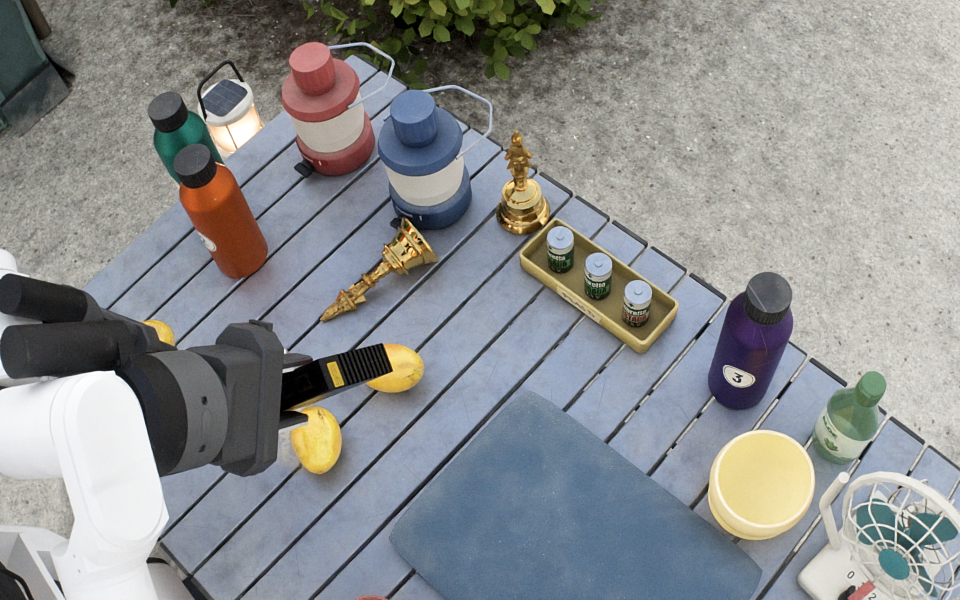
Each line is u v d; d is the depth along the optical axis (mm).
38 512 1827
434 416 1087
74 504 509
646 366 1094
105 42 2566
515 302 1155
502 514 992
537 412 1048
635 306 1071
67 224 2220
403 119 1075
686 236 2029
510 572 956
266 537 1029
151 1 2637
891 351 1839
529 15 2355
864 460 1004
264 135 1334
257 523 1038
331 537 1023
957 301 1880
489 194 1241
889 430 1019
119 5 2651
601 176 2131
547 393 1089
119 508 519
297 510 1043
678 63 2292
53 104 2435
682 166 2126
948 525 729
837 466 1006
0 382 696
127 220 2204
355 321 1162
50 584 851
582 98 2256
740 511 987
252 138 1333
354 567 1003
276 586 998
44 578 853
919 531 758
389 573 996
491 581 953
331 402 1108
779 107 2194
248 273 1202
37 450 520
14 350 527
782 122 2169
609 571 946
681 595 925
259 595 993
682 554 950
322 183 1277
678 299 1135
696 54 2303
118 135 2357
